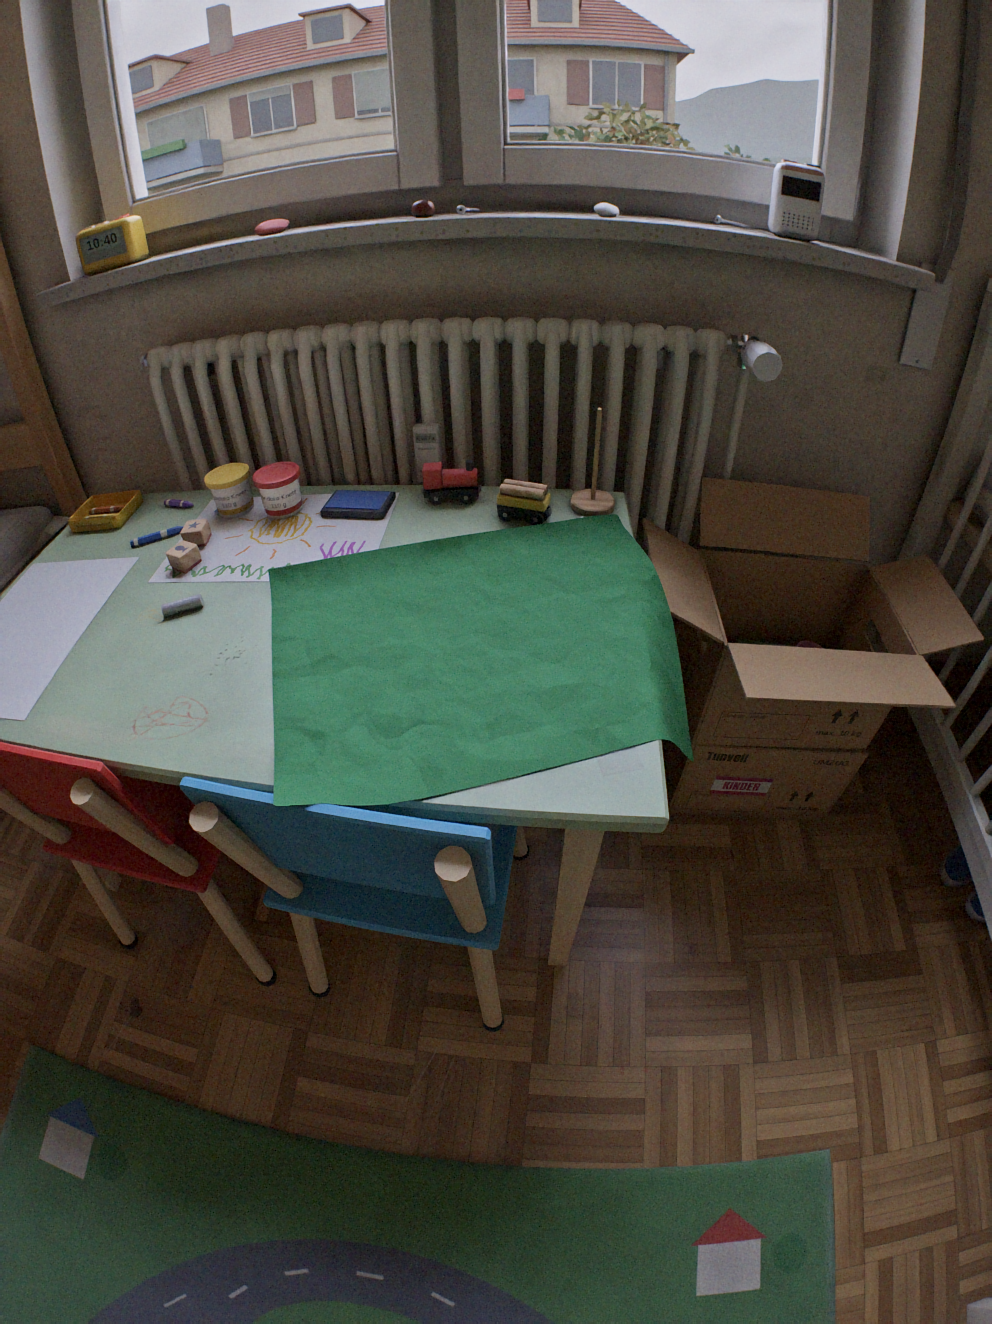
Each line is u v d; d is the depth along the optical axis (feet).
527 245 2.427
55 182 2.230
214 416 2.864
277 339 2.604
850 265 2.061
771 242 2.080
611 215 2.173
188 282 2.637
